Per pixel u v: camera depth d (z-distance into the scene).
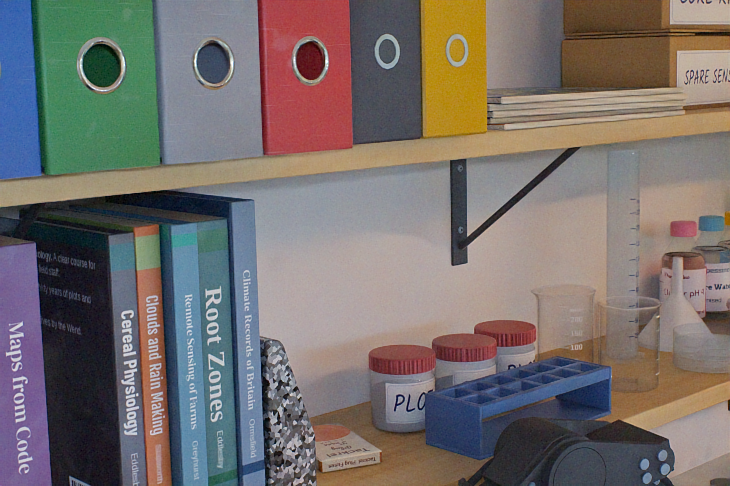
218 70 0.828
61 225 0.932
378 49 0.902
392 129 0.921
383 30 0.905
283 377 0.988
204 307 0.907
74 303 0.897
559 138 1.100
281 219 1.196
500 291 1.434
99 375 0.882
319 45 0.830
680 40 1.297
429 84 0.943
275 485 0.994
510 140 1.054
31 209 0.838
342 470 1.081
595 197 1.543
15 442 0.805
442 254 1.359
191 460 0.903
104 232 0.886
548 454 0.989
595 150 1.534
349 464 1.081
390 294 1.309
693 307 1.598
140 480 0.887
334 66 0.842
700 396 1.307
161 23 0.744
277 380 0.984
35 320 0.807
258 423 0.948
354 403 1.288
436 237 1.350
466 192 1.371
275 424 0.987
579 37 1.364
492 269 1.420
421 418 1.183
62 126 0.704
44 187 0.756
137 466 0.884
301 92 0.824
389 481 1.050
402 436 1.175
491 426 1.187
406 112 0.929
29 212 0.841
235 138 0.790
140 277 0.872
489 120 1.045
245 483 0.945
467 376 1.217
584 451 0.993
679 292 1.513
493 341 1.236
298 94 0.822
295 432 1.003
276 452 0.991
